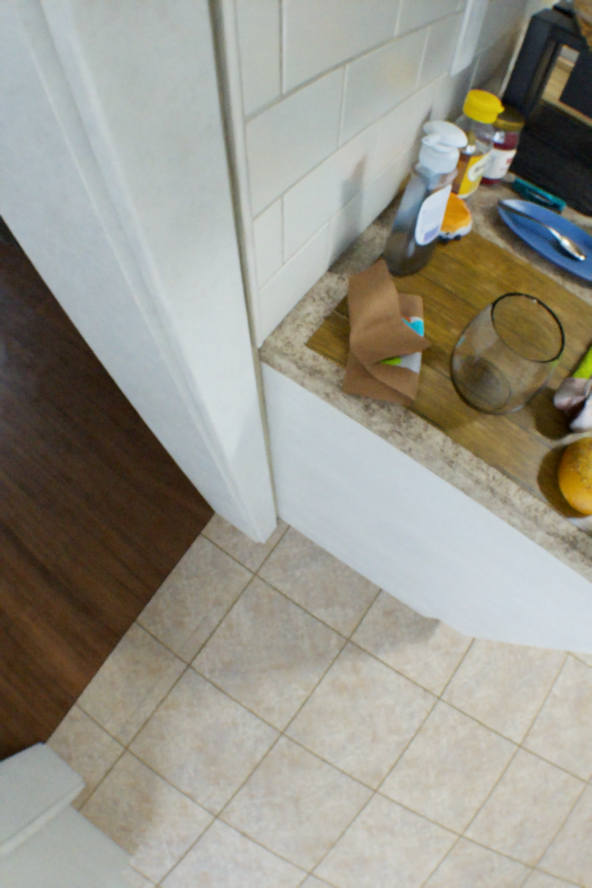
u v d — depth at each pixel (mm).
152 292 231
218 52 158
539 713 1071
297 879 907
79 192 164
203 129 171
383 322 413
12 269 1624
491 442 384
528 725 1059
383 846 944
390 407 396
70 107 124
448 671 1126
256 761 1038
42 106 121
